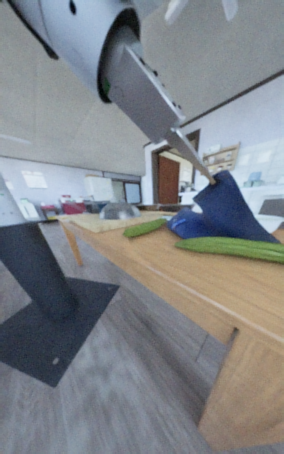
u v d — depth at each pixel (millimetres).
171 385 356
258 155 1418
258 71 1102
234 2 678
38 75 1062
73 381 372
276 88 1177
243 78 1162
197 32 827
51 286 490
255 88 1257
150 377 374
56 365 403
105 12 84
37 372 388
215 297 107
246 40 880
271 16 767
